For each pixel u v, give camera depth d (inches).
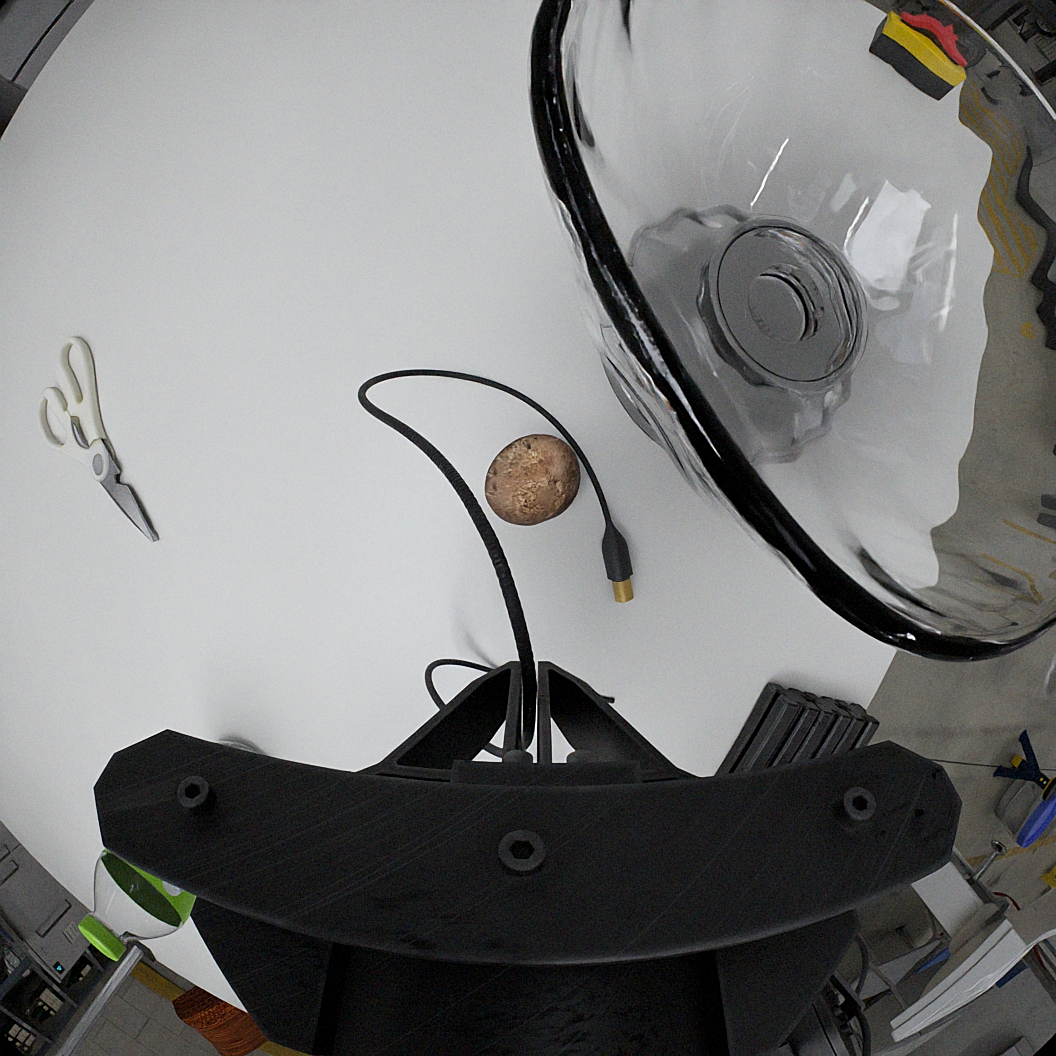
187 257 9.32
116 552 10.69
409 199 9.06
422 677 10.75
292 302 9.50
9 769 13.85
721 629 10.32
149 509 10.42
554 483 8.70
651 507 9.96
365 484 10.10
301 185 9.00
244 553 10.47
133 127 8.41
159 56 7.76
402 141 8.79
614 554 9.61
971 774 41.89
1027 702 39.93
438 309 9.47
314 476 10.11
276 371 9.77
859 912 46.66
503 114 8.61
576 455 9.85
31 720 12.51
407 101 8.56
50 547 10.86
